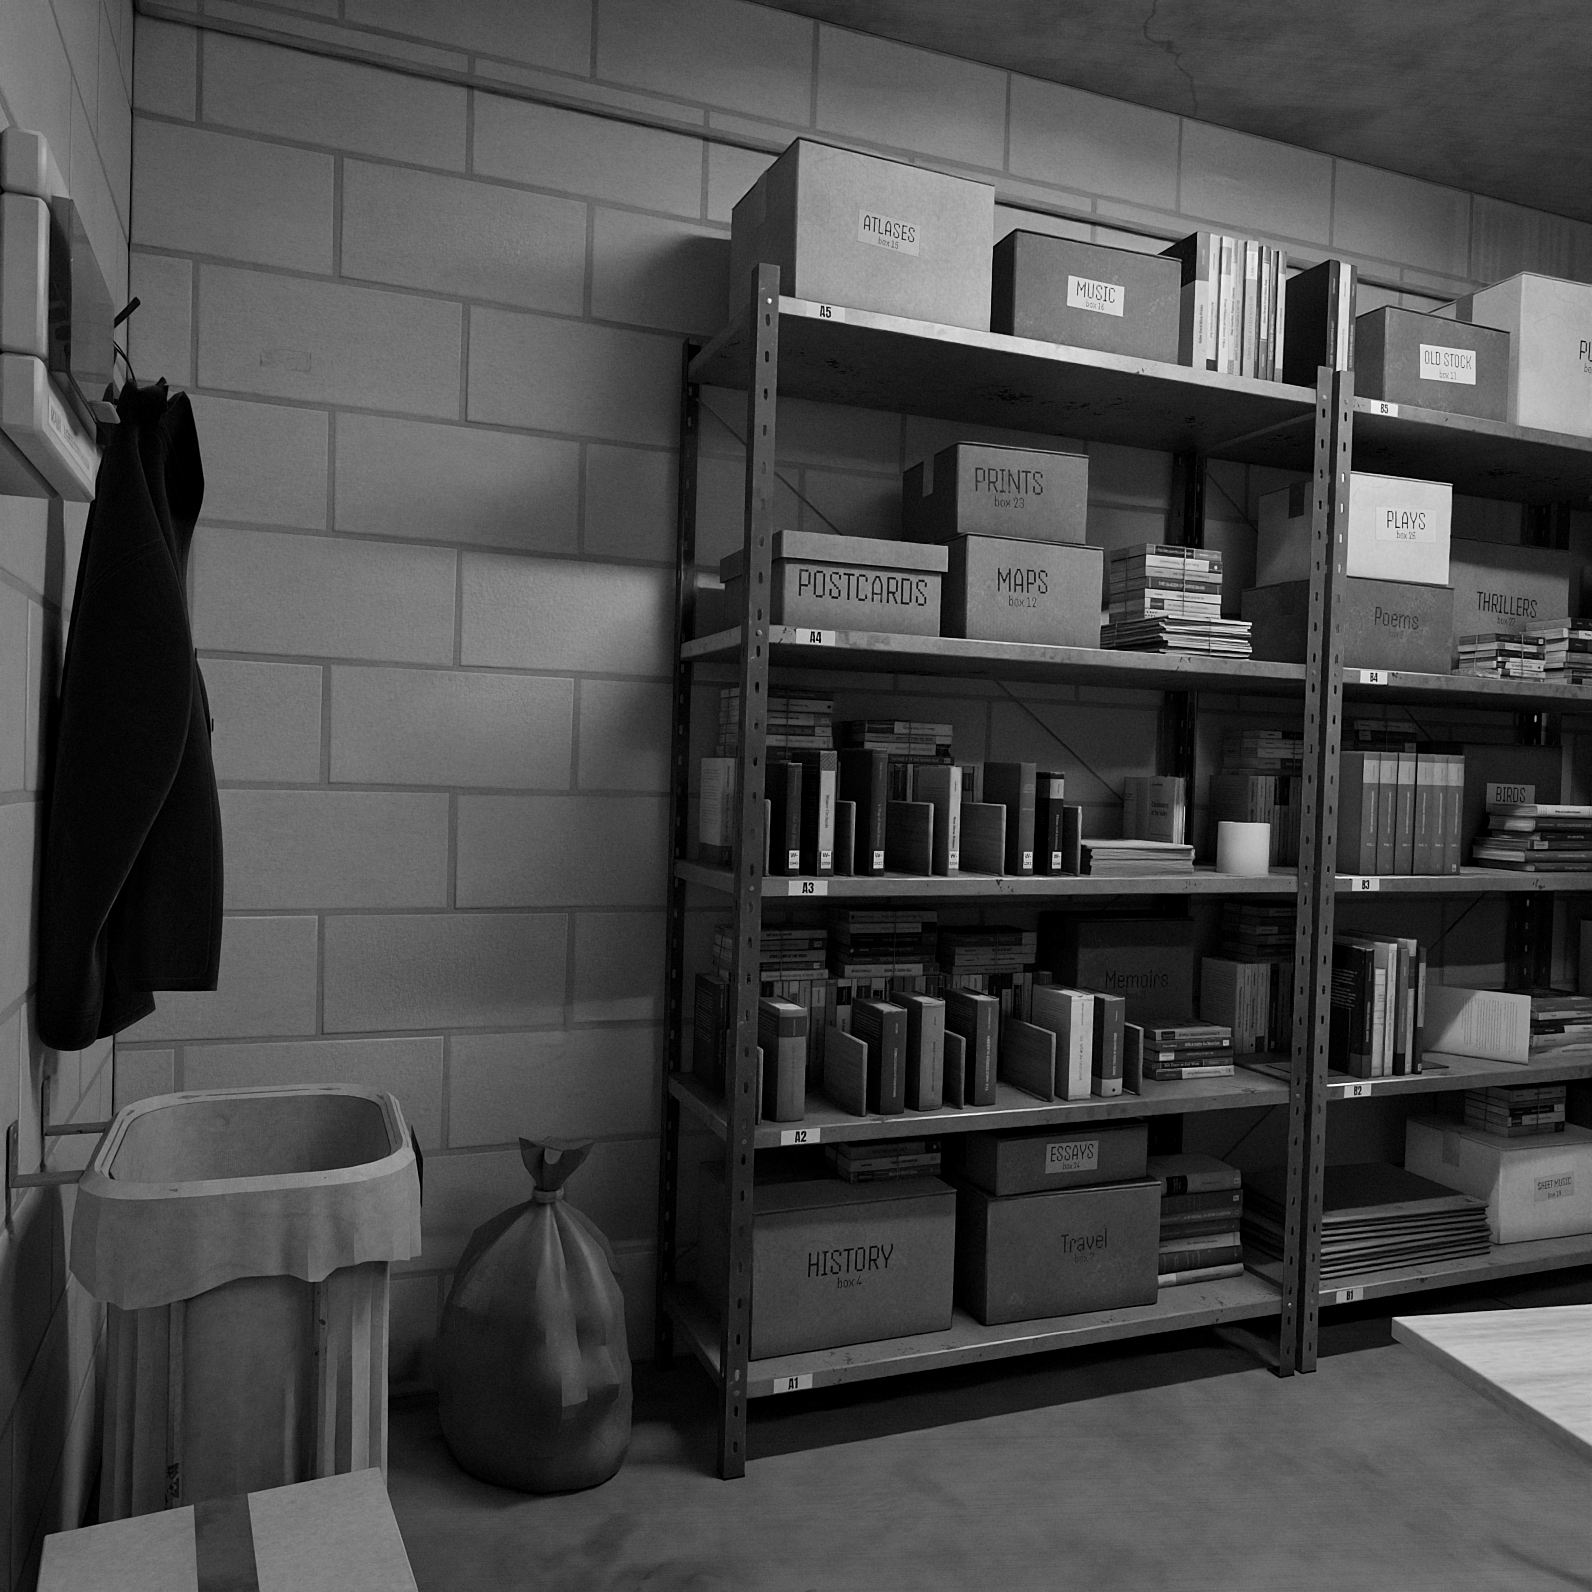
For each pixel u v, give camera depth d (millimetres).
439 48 2335
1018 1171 2403
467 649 2383
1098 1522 2044
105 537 1502
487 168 2370
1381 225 3156
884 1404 2406
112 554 1499
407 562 2339
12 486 1189
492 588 2396
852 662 2432
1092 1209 2455
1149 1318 2447
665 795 2533
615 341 2468
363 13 2284
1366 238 3140
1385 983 2680
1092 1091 2459
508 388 2396
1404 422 2625
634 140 2469
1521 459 2888
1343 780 2686
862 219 2217
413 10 2315
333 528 2291
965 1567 1917
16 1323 1418
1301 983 2551
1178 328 2461
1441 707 3226
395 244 2315
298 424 2266
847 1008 2492
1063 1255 2437
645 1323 2548
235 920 2252
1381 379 2665
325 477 2285
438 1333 2403
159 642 1503
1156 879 2419
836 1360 2231
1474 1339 968
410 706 2349
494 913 2417
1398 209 3174
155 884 1507
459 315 2361
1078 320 2388
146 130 2165
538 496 2423
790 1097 2194
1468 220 3260
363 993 2333
